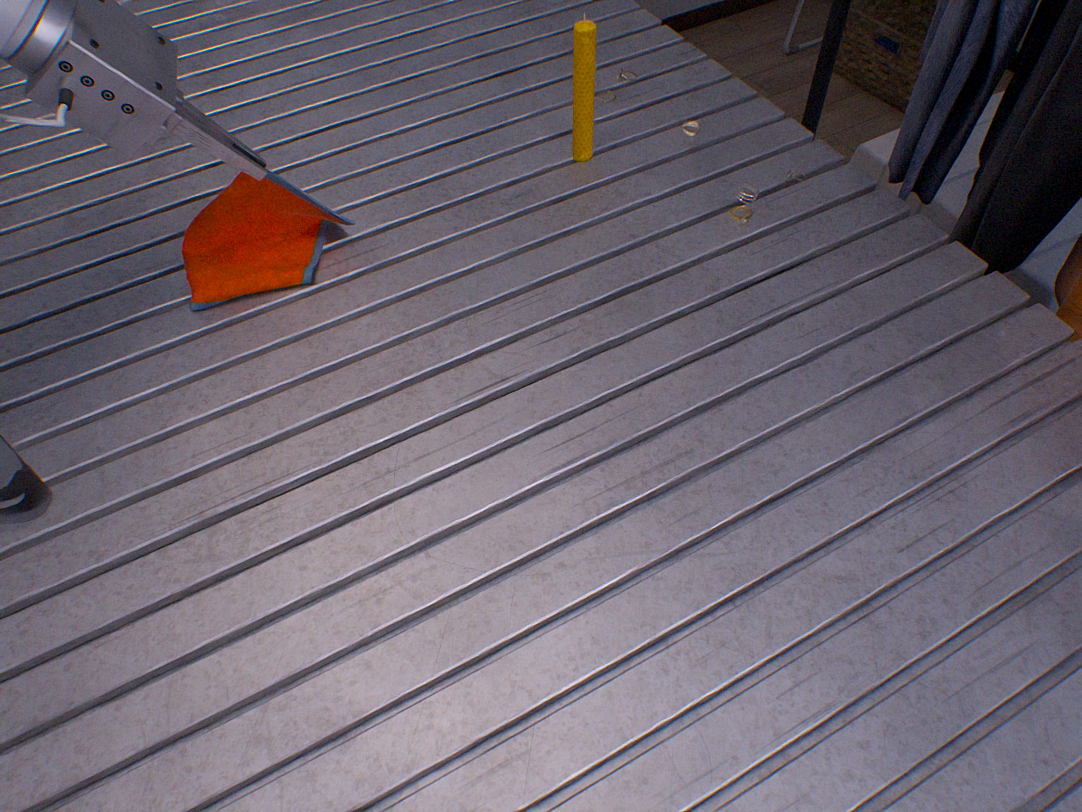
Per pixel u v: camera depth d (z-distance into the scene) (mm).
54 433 639
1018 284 1333
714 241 755
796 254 742
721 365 662
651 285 721
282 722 495
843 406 634
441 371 676
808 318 693
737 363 663
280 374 665
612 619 531
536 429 633
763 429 622
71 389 660
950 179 1445
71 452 622
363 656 519
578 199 796
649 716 493
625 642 522
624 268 735
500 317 700
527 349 677
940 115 820
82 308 717
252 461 613
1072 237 1348
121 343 690
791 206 783
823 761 475
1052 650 512
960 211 1397
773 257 740
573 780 479
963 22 763
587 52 741
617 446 618
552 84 934
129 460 616
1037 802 470
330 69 952
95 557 566
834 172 815
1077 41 659
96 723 496
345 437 625
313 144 861
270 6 1051
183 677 513
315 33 1005
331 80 947
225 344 687
